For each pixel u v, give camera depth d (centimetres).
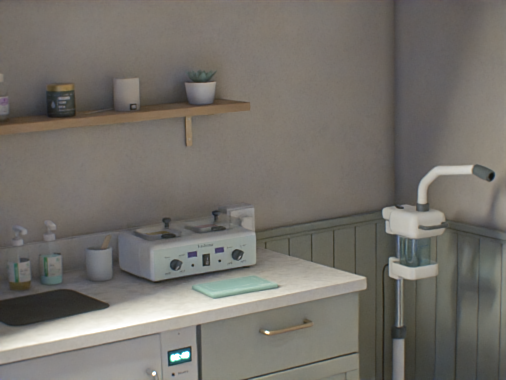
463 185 374.2
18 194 323.3
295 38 370.0
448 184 379.7
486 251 367.8
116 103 328.2
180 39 346.5
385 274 402.6
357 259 394.5
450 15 370.2
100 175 337.1
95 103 333.3
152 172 346.7
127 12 335.5
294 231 376.7
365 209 394.9
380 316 403.7
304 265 334.6
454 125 374.5
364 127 390.3
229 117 359.6
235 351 299.4
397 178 399.5
